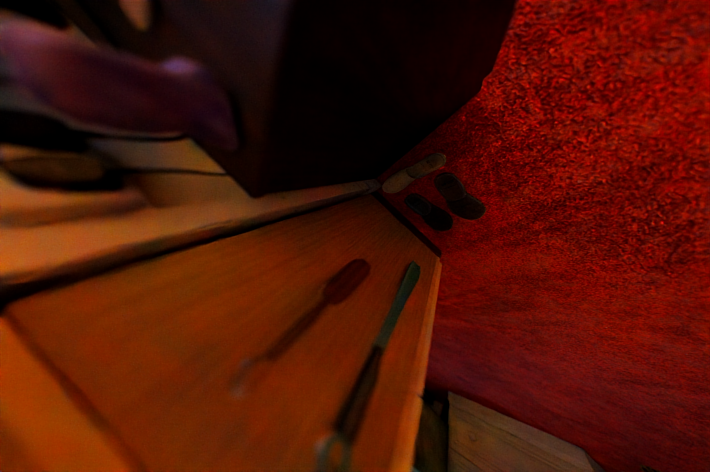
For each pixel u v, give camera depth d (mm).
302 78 131
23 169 119
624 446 690
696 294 365
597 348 540
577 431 794
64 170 131
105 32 214
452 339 950
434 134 471
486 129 407
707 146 274
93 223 153
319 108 168
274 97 126
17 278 122
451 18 154
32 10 120
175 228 186
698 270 346
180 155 250
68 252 135
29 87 91
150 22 148
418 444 1071
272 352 160
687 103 264
